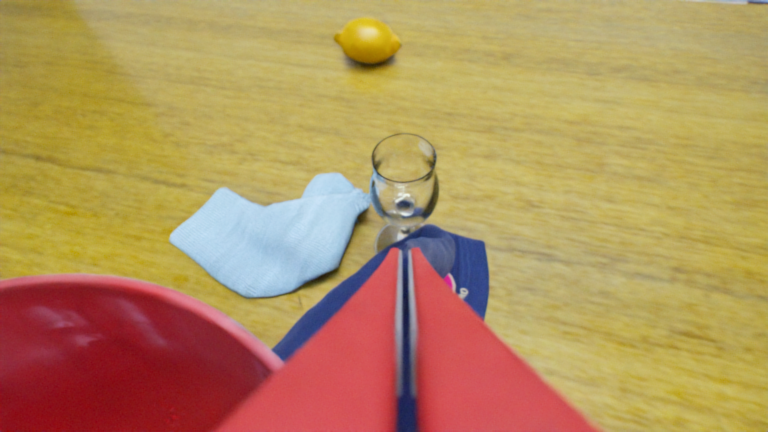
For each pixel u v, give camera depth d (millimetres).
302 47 487
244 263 315
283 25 517
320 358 77
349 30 425
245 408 63
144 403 221
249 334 138
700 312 280
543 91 416
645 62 432
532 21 487
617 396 254
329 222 306
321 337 85
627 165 356
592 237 318
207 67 476
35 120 442
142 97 452
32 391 197
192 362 192
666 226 320
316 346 81
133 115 436
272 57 479
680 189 338
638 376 260
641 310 283
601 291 293
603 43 455
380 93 431
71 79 480
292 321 295
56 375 197
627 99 402
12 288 155
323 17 521
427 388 69
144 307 161
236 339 140
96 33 534
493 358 75
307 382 69
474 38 475
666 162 355
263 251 317
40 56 512
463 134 389
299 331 272
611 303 288
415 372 93
